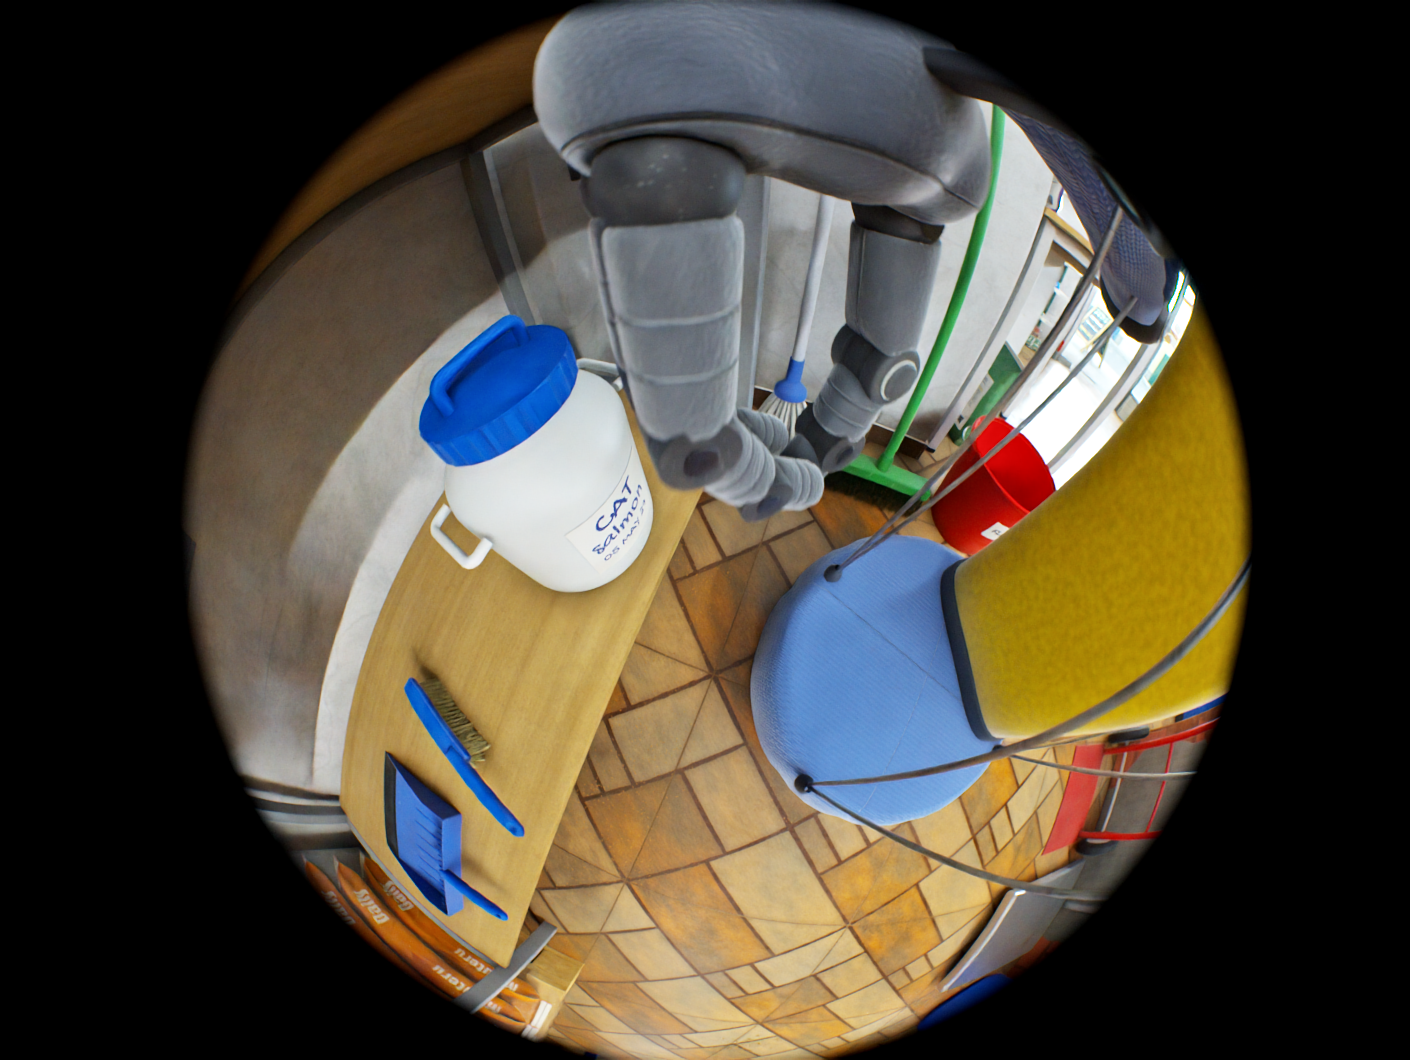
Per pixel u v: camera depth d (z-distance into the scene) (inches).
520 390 8.33
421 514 20.24
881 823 13.01
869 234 2.35
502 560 18.07
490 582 17.39
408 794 9.98
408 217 7.46
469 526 10.34
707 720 22.12
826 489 31.25
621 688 23.15
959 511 24.82
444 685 14.21
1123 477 5.36
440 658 14.95
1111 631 5.81
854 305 3.34
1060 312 43.88
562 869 15.19
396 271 9.55
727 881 15.59
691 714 22.33
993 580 13.97
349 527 13.32
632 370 2.33
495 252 14.71
